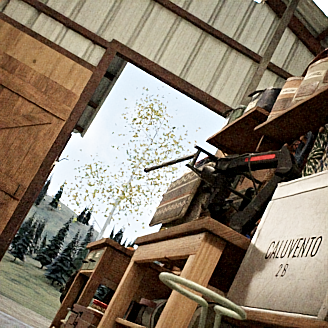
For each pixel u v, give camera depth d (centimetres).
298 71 657.9
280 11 657.5
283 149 227.7
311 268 139.1
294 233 157.3
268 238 171.3
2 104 551.8
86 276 438.8
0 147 545.6
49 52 588.3
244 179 383.0
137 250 272.7
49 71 585.2
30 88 558.7
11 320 714.3
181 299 180.9
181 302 180.8
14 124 549.9
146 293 375.7
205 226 184.5
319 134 249.3
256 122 331.3
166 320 178.8
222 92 632.0
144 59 610.5
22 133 552.8
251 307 158.2
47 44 589.0
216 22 644.2
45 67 584.9
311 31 670.8
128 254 375.1
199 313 191.2
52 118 562.3
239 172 240.9
